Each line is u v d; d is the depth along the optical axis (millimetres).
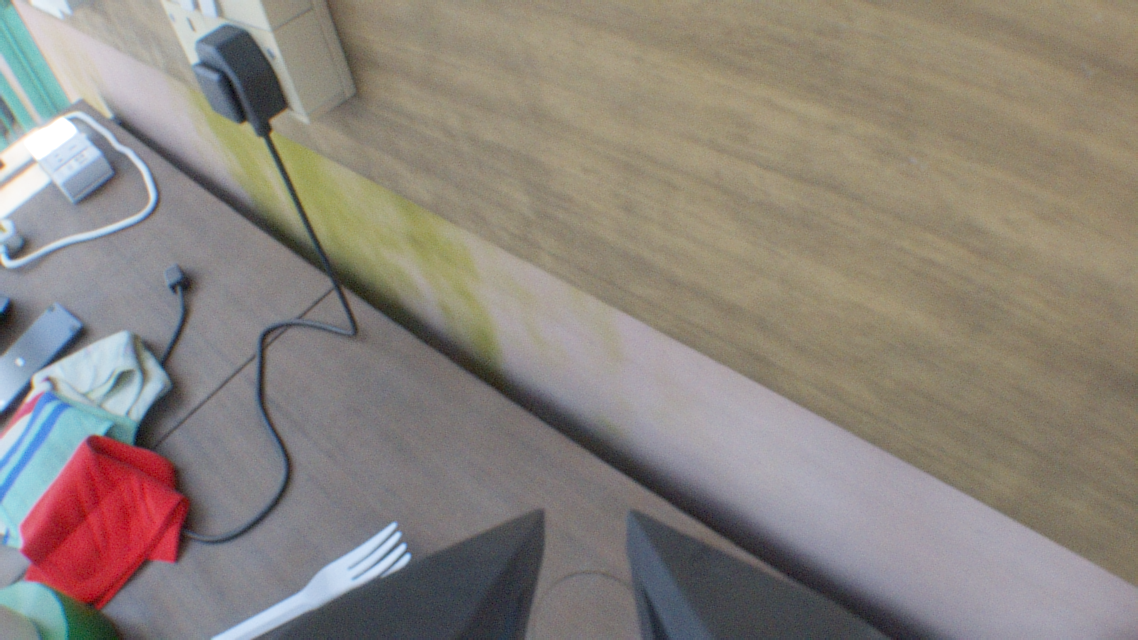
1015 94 148
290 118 455
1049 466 215
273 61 326
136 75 727
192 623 403
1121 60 125
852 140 190
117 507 438
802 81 188
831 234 219
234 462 483
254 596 414
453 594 87
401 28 298
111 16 598
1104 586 250
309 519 447
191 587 420
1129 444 185
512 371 535
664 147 244
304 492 461
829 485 346
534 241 349
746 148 219
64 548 423
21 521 447
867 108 180
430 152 358
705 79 211
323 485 464
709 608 83
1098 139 140
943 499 290
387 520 442
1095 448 196
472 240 428
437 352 530
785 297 254
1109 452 193
